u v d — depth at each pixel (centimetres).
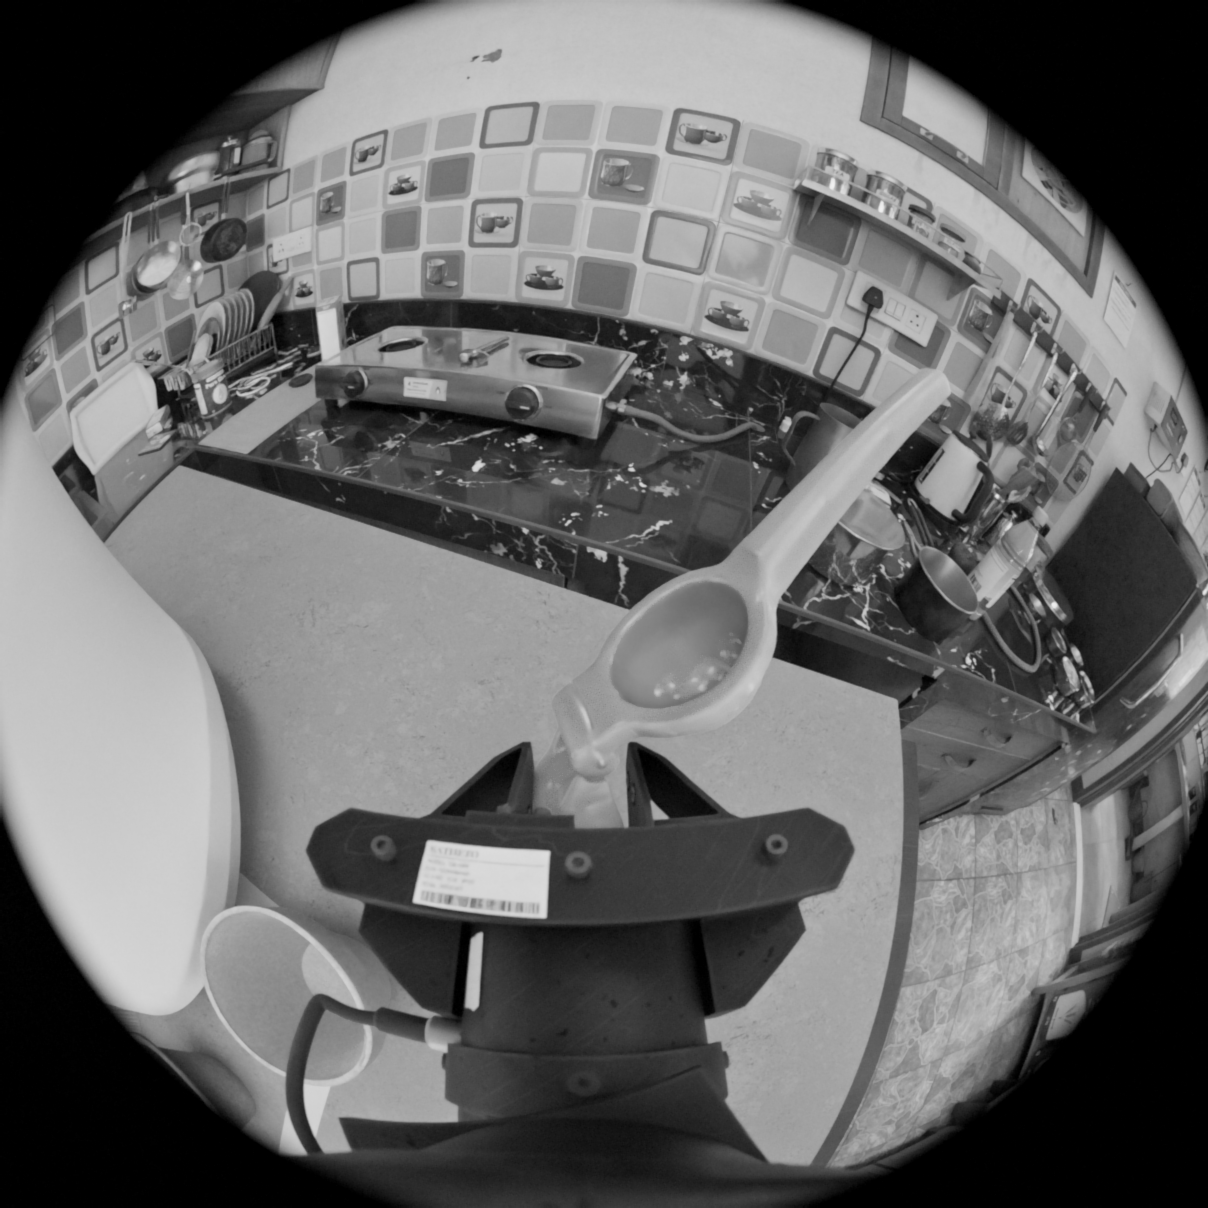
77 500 44.3
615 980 5.9
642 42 23.2
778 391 88.2
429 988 6.2
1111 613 51.2
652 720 11.2
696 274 73.6
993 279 42.1
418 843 6.9
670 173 55.0
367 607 39.7
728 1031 19.6
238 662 32.5
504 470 61.7
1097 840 87.2
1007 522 75.5
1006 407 63.8
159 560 37.5
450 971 6.7
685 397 91.8
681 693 14.9
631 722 11.5
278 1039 9.1
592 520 56.9
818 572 58.0
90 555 10.5
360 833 6.8
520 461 63.8
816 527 11.6
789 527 11.7
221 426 65.7
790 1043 18.3
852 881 28.4
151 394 64.8
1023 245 28.8
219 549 40.8
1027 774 66.2
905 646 51.6
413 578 43.0
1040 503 75.0
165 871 10.0
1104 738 52.9
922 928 81.4
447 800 11.3
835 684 42.3
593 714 12.5
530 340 77.6
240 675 31.8
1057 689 52.3
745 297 74.4
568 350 75.2
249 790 25.5
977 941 72.7
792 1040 18.5
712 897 6.1
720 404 93.1
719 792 33.4
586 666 39.6
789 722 38.6
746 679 10.4
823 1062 16.2
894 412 11.2
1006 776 72.7
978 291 47.1
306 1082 6.5
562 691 14.2
